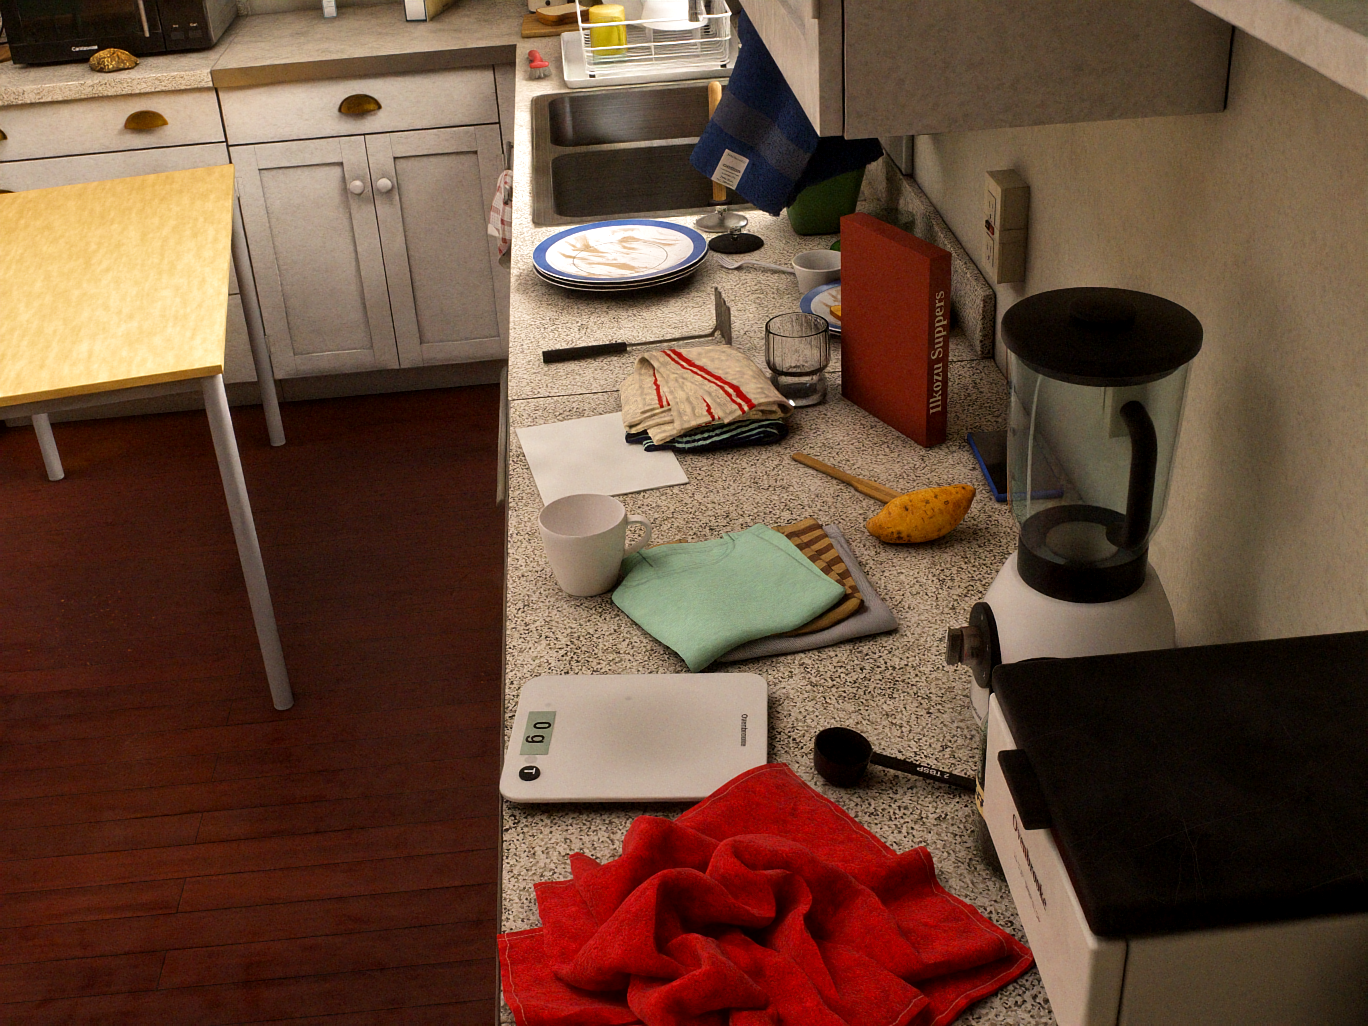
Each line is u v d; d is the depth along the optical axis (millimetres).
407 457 3834
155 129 3693
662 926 1069
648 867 1122
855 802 1257
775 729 1346
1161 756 774
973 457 1754
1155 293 1394
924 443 1776
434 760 2795
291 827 2656
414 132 3752
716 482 1736
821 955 1083
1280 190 1122
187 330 2729
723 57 3411
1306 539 1134
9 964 2403
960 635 1281
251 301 3733
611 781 1269
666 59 3423
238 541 2765
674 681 1385
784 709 1370
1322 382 1086
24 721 2962
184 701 2992
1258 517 1216
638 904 1060
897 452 1774
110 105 3655
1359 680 818
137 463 3890
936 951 1082
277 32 3926
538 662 1453
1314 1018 729
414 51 3645
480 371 4164
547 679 1398
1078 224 1593
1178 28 1167
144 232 3213
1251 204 1174
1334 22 539
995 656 1258
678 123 3242
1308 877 695
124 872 2576
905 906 1145
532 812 1269
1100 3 1153
